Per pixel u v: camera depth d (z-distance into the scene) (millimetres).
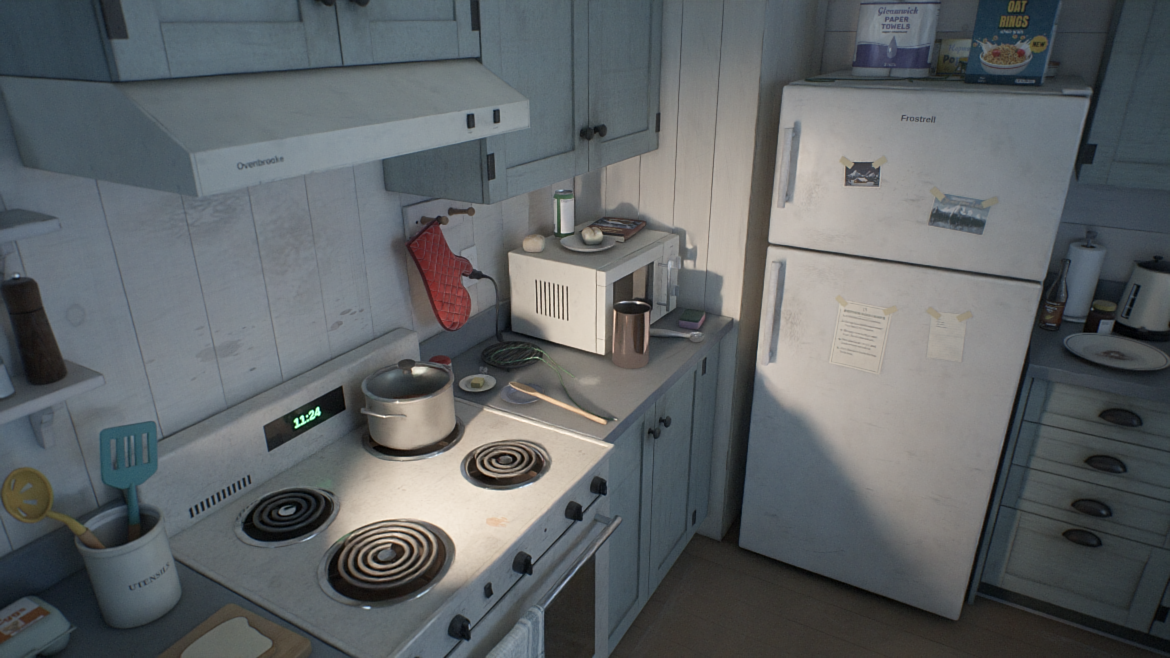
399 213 1898
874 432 2313
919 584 2413
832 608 2504
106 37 943
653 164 2432
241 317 1557
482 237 2218
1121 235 2450
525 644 1424
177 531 1445
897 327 2167
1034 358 2168
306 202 1642
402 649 1175
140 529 1255
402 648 1176
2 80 1104
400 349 1898
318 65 1217
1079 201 2476
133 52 967
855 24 2632
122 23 948
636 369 2107
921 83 2094
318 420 1702
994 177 1912
